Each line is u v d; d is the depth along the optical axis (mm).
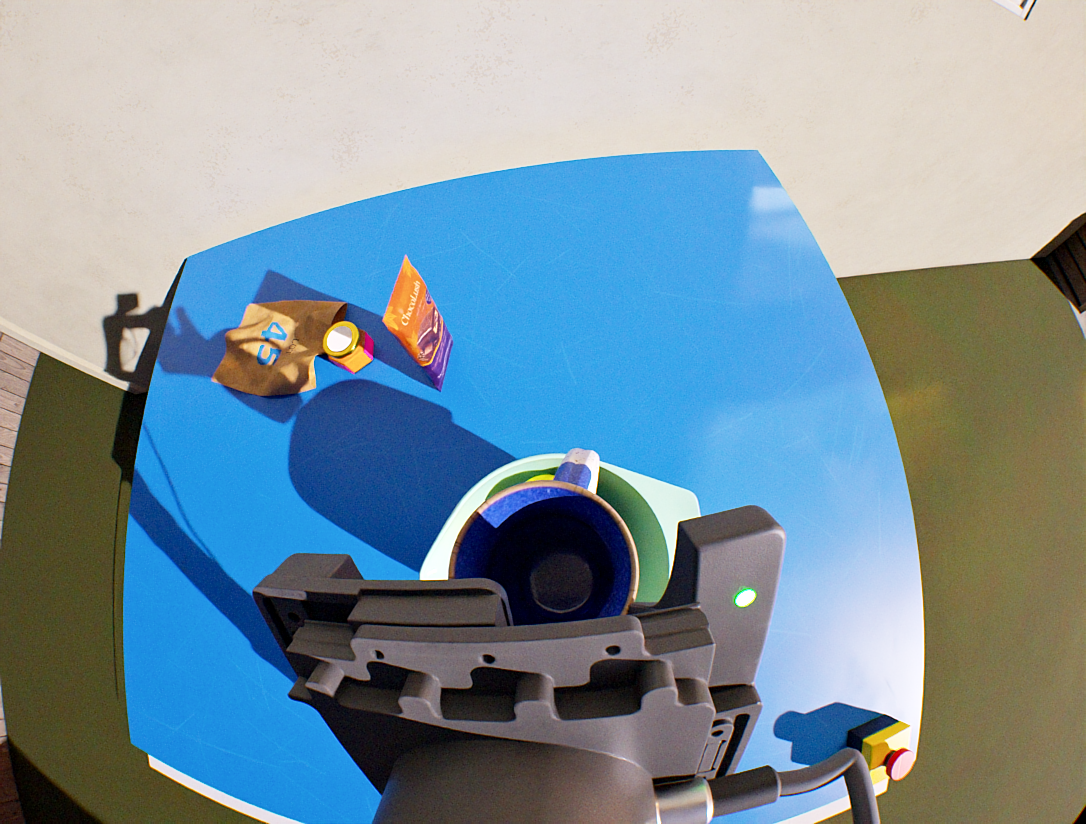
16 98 370
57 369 2170
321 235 713
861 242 882
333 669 61
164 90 477
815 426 384
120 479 1596
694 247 521
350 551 475
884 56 348
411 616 64
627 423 456
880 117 473
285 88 531
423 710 52
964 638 465
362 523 486
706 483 403
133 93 462
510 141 676
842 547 319
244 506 535
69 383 2045
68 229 692
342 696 59
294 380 569
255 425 584
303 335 624
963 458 694
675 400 450
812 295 444
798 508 357
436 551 329
